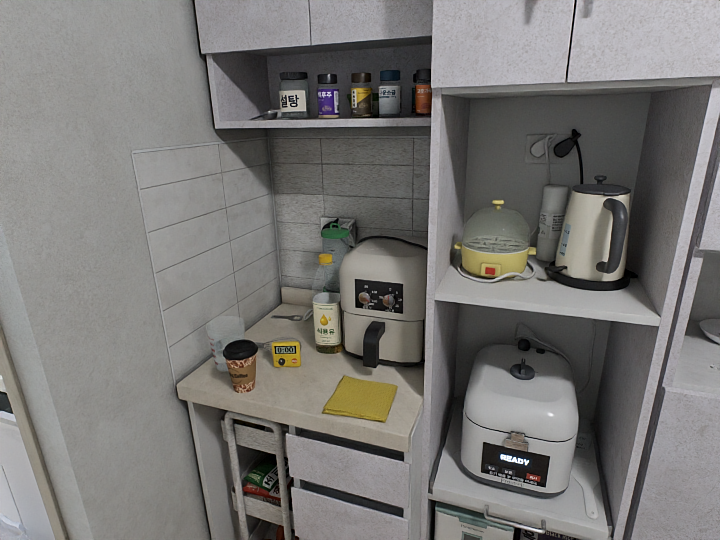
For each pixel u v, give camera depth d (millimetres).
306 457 1088
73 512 972
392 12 946
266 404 1071
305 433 1122
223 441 1348
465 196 1298
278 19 1034
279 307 1606
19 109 757
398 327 1155
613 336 1217
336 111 1132
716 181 782
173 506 1211
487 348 1288
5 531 1445
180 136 1108
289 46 1045
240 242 1385
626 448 980
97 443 965
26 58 760
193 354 1229
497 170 1245
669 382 935
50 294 837
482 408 1067
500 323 1384
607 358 1265
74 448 915
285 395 1103
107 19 894
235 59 1232
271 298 1591
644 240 1003
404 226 1407
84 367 918
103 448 981
